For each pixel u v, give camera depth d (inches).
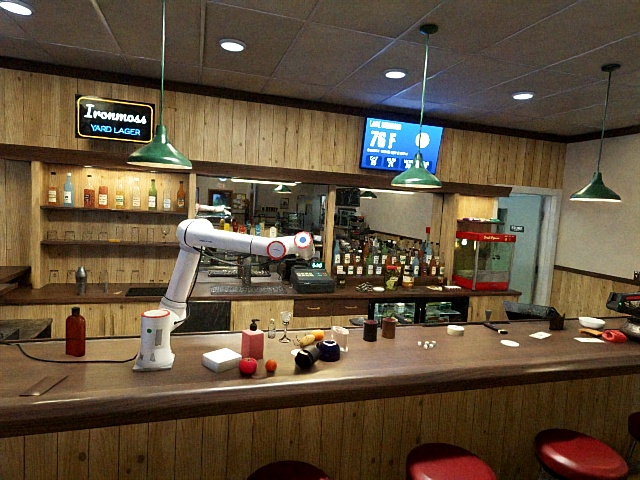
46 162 138.90
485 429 93.54
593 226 198.48
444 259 191.42
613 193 111.82
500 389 93.67
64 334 130.31
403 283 176.30
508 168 204.22
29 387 57.77
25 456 65.35
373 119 170.53
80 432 67.44
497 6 84.18
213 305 142.61
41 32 113.43
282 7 89.96
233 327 144.75
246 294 147.86
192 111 156.72
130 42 116.59
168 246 150.26
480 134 197.16
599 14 85.24
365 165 174.87
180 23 101.61
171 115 154.62
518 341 91.87
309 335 81.44
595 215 197.67
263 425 77.04
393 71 124.72
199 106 157.29
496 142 200.43
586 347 90.60
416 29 96.98
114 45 119.80
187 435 72.86
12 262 143.28
